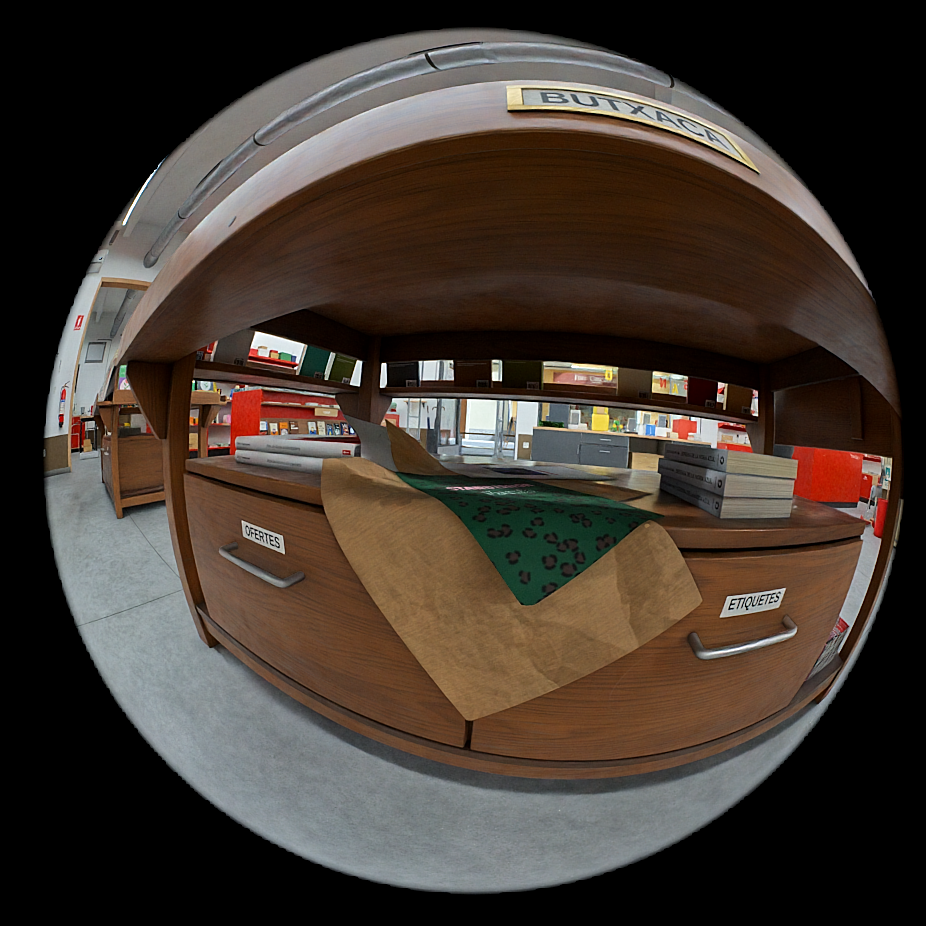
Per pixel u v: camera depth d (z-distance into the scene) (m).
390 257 0.193
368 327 1.022
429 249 0.184
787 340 0.499
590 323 0.861
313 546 0.304
